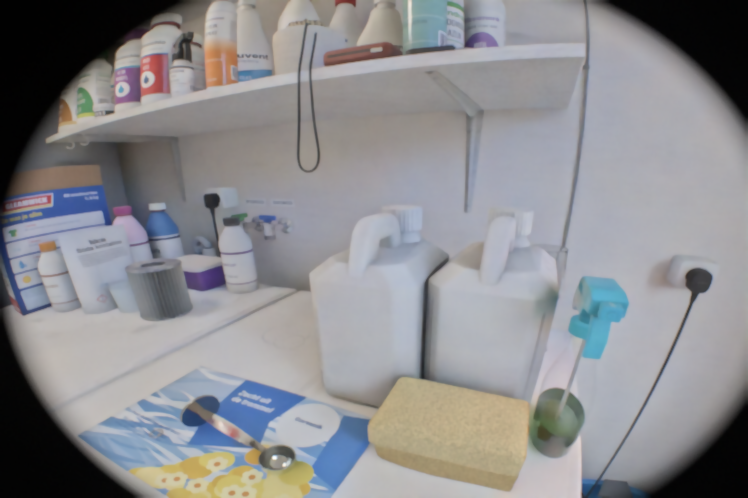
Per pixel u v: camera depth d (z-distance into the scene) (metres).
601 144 0.555
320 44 0.415
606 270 0.628
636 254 0.597
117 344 0.538
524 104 0.542
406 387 0.346
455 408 0.312
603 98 0.526
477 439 0.271
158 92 0.536
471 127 0.613
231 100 0.500
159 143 0.963
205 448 0.325
